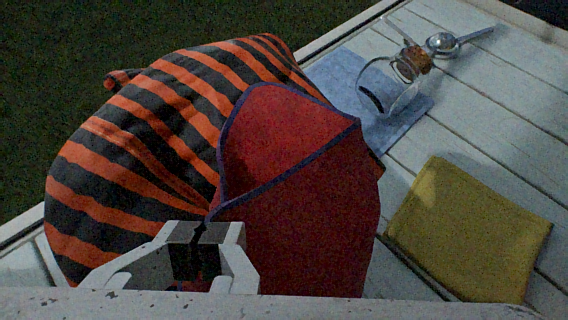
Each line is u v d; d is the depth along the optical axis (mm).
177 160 187
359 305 71
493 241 337
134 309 71
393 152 406
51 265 326
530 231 338
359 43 528
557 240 342
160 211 160
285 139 186
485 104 452
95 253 145
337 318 67
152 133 177
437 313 68
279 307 71
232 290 86
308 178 165
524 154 404
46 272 327
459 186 374
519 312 68
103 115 177
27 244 338
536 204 366
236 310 70
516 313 68
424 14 575
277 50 242
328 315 68
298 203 158
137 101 182
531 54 514
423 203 361
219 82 198
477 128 428
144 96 185
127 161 162
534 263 317
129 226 152
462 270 320
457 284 309
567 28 690
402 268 325
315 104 200
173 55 213
